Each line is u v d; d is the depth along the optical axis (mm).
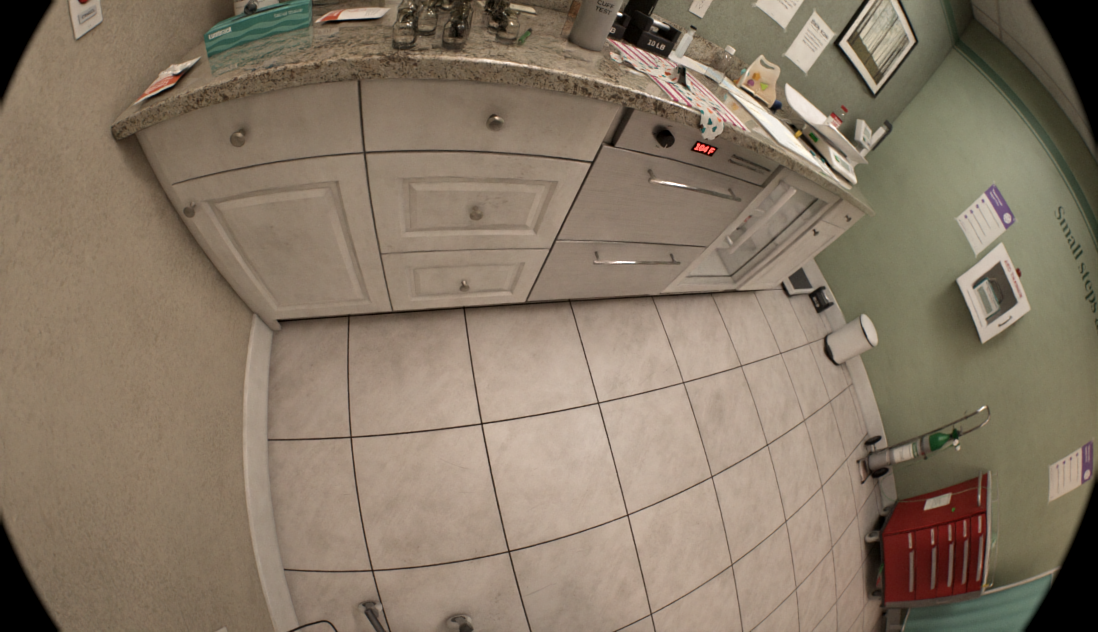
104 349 197
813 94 1060
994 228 584
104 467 141
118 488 157
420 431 949
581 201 746
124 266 252
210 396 523
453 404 1022
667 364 1332
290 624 464
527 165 614
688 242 1013
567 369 1196
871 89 940
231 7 334
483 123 504
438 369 1063
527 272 974
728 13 742
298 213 547
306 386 892
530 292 1100
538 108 499
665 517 1007
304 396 876
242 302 738
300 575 598
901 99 953
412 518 812
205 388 507
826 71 918
